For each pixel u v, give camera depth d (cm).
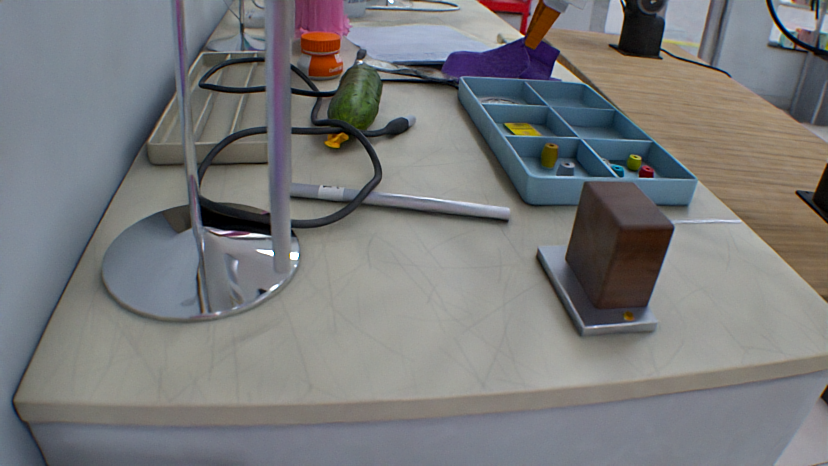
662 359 34.0
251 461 32.7
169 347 32.4
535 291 39.2
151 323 34.0
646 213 34.9
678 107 87.3
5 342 27.9
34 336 31.5
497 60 78.4
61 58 35.1
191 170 36.3
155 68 59.9
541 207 49.3
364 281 39.1
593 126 65.8
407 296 38.0
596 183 37.9
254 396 29.9
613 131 65.3
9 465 27.0
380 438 32.8
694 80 103.4
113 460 31.5
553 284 39.8
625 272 35.2
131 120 52.0
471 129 63.1
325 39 72.5
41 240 33.0
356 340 34.2
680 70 108.7
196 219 38.1
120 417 29.0
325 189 47.1
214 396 29.7
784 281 41.9
